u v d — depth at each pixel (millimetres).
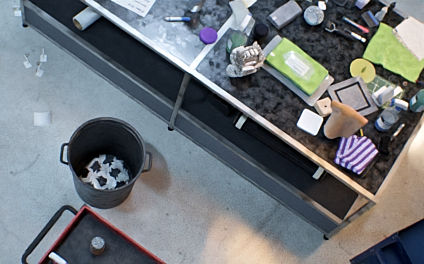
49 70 4564
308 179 4254
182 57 3837
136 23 3864
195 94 4328
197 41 3889
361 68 4003
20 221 4178
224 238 4364
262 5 4049
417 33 4174
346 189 4273
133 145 4128
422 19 5245
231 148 4241
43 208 4232
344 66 3997
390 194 4667
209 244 4334
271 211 4480
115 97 4577
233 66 3799
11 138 4354
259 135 4211
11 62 4538
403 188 4700
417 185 4727
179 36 3881
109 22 4405
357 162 3724
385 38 4115
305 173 4265
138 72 4315
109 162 4299
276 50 3890
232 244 4359
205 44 3890
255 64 3751
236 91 3819
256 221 4439
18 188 4248
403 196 4679
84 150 4252
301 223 4486
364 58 4035
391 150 3855
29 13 4448
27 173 4292
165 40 3857
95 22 4388
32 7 4351
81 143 4124
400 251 3718
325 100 3845
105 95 4570
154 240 4283
